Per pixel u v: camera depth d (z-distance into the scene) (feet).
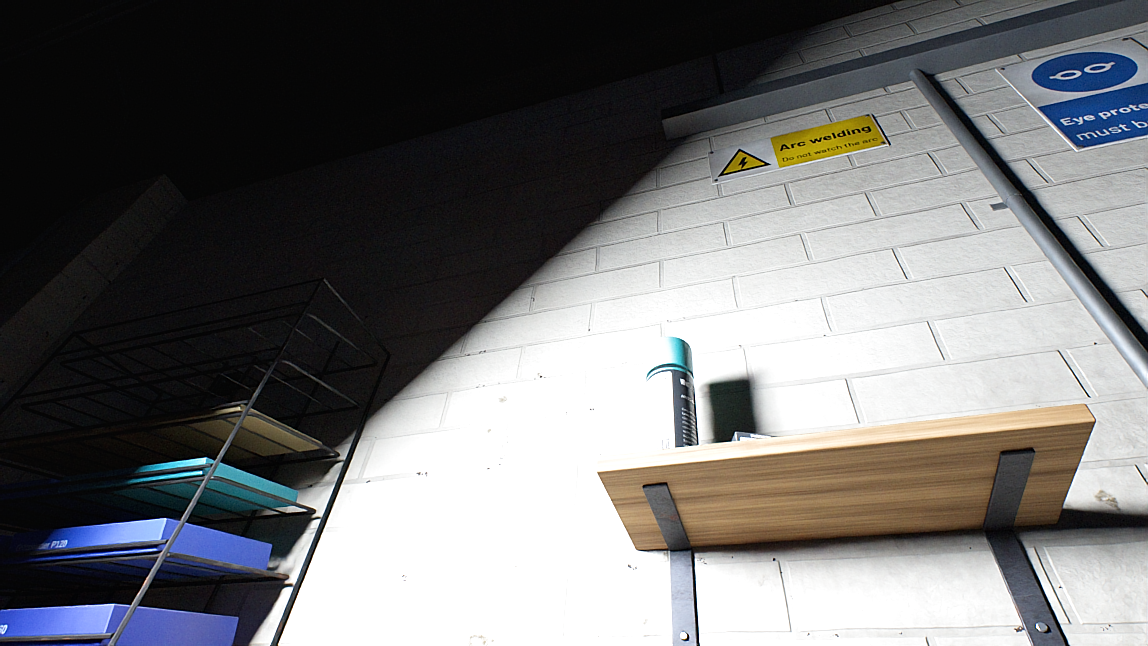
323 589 2.560
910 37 4.312
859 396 2.417
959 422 1.664
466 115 5.711
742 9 4.884
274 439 2.853
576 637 2.098
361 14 6.534
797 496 1.912
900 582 1.909
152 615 2.061
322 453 3.154
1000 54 3.755
